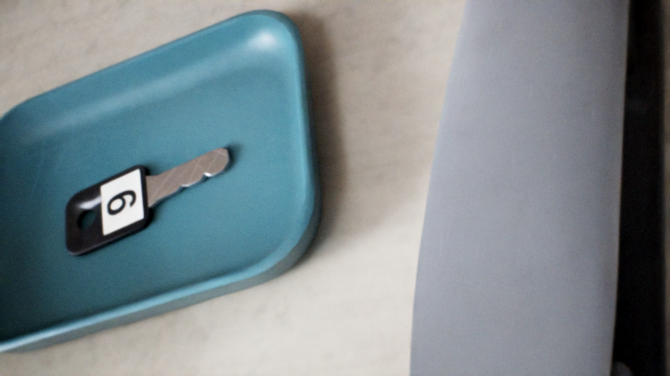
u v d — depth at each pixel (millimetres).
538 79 188
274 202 270
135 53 332
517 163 178
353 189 265
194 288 253
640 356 203
